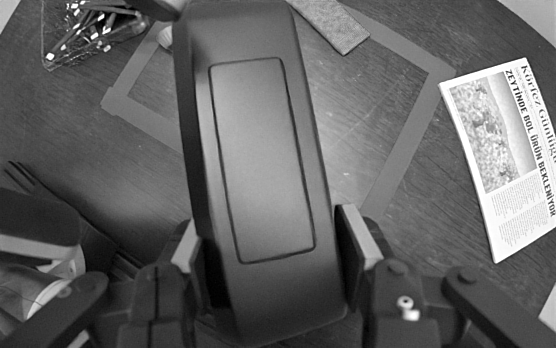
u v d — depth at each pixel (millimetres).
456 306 60
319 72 391
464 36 389
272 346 343
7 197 63
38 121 398
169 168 390
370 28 391
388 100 388
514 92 377
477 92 378
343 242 97
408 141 385
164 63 396
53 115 397
